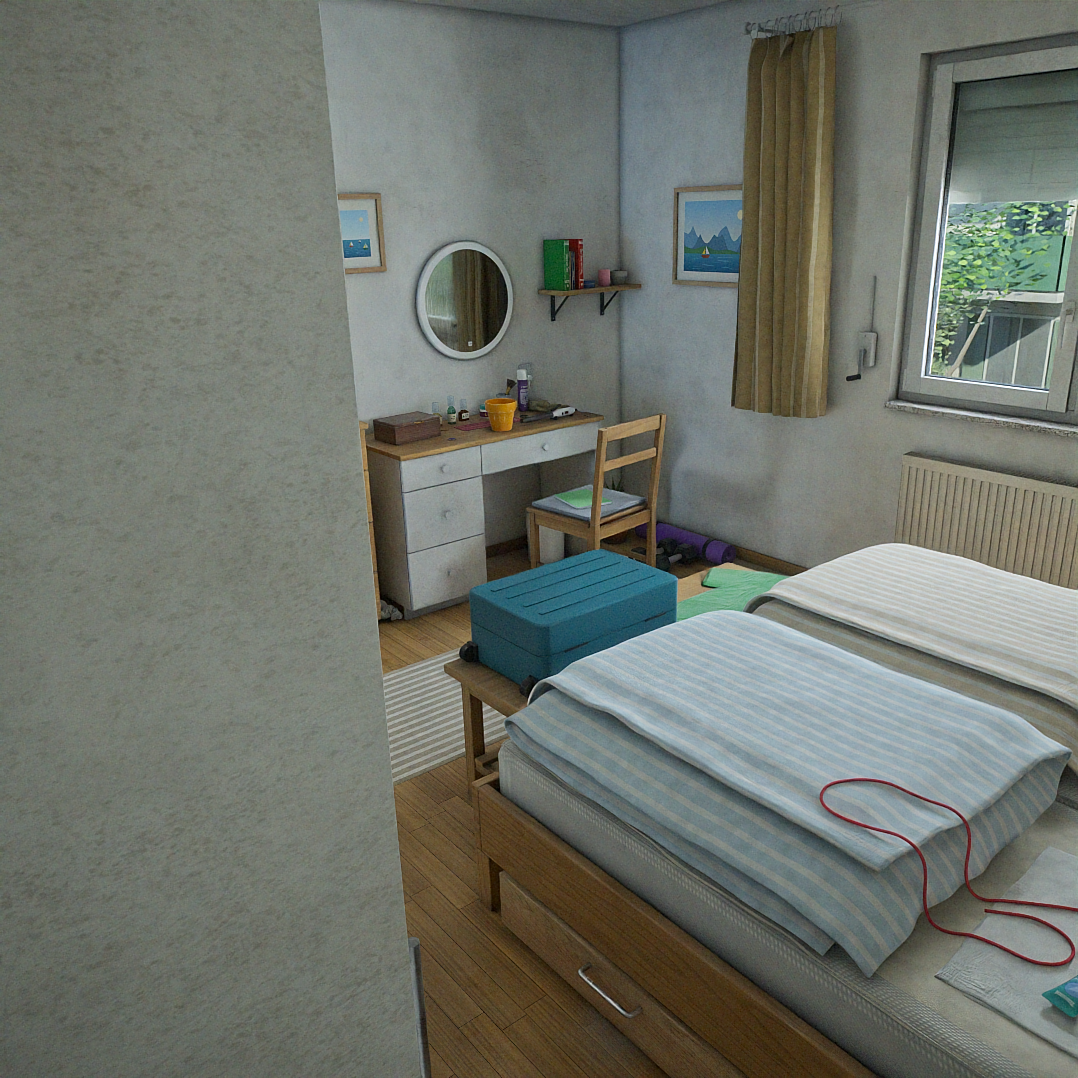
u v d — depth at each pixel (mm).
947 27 3416
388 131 4013
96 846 540
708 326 4615
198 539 533
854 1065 1553
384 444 4084
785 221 3872
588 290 4642
